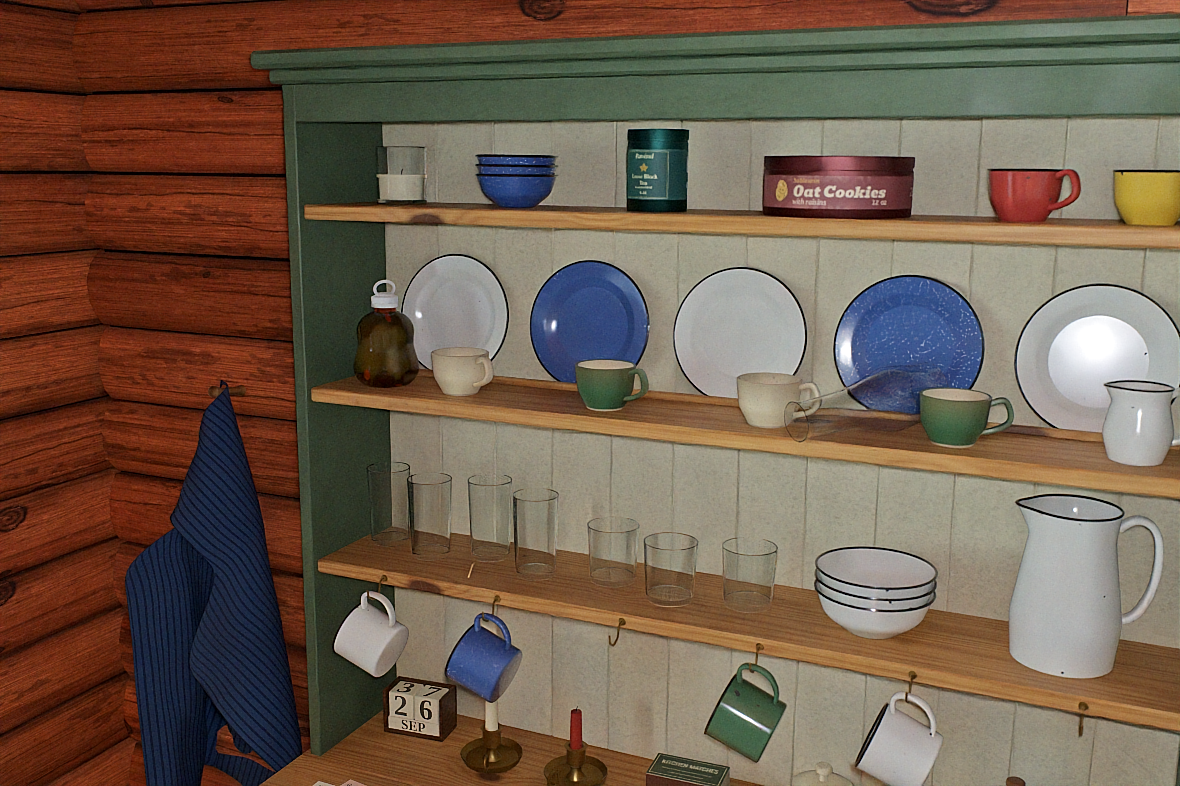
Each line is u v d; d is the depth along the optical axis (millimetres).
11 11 2059
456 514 1945
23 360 2138
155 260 2191
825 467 1663
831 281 1611
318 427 1788
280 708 2110
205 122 2068
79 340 2259
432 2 1846
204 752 2244
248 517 2086
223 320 2135
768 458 1697
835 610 1510
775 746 1776
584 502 1838
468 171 1819
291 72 1640
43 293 2153
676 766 1784
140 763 2452
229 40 2009
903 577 1590
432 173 1846
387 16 1877
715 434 1497
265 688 2092
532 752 1893
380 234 1895
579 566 1792
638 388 1764
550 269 1790
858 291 1598
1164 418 1320
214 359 2164
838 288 1609
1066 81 1244
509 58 1478
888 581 1598
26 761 2215
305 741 2240
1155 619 1514
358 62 1571
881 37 1282
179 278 2154
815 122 1581
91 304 2255
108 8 2149
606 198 1729
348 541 1890
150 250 2209
